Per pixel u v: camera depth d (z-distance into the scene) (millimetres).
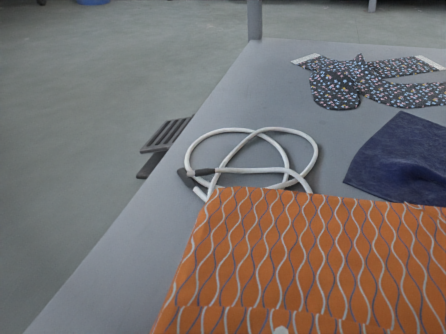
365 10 2456
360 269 268
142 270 384
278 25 2047
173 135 853
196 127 621
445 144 597
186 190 482
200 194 465
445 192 494
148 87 1264
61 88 1246
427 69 891
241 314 241
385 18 2266
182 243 409
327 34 1913
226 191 344
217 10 2325
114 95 1205
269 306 245
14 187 832
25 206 782
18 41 1660
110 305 360
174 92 1233
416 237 298
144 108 1129
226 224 306
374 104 718
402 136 612
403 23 2165
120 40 1715
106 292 370
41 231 725
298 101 718
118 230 427
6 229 741
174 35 1812
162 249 403
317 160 546
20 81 1294
